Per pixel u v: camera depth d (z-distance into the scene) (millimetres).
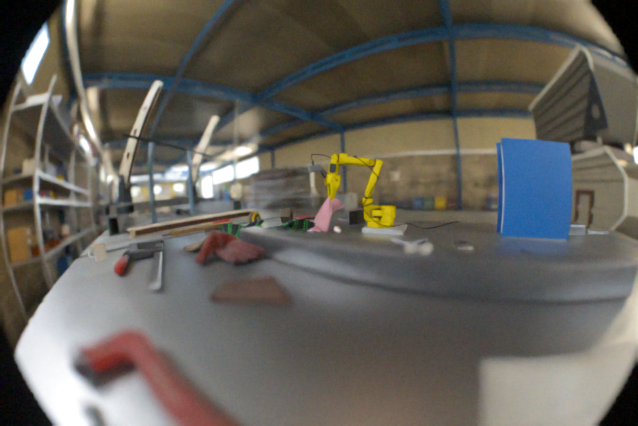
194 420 57
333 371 138
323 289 297
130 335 109
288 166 12922
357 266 314
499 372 89
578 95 538
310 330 199
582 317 74
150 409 59
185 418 56
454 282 225
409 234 618
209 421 62
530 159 367
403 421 79
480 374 97
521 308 155
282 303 257
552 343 80
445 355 134
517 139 382
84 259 322
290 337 186
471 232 570
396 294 264
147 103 918
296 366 145
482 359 112
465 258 219
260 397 106
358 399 106
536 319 124
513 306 166
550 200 340
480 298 208
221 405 91
